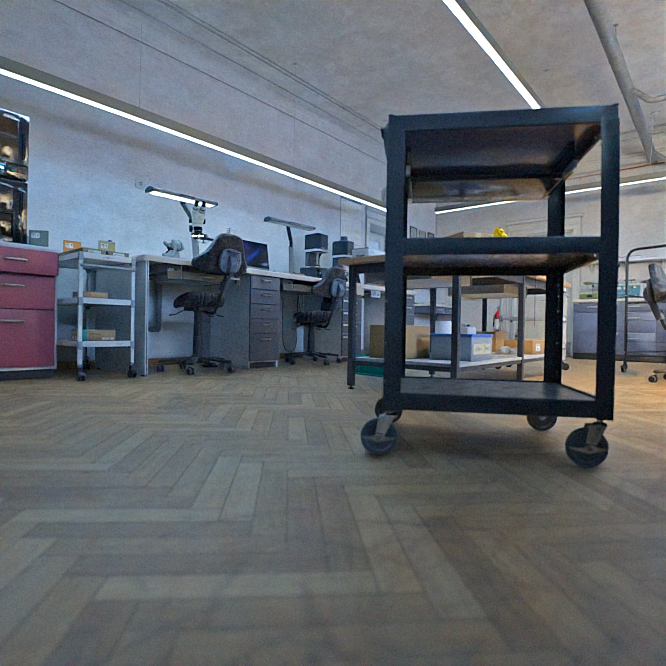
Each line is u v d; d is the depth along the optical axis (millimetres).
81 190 4137
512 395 1479
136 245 4547
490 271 1929
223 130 5302
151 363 4678
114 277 3954
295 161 6202
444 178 1713
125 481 1181
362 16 4359
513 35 4584
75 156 4088
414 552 830
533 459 1450
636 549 843
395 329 1440
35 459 1350
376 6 4216
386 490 1154
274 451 1503
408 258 1744
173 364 4855
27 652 547
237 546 842
